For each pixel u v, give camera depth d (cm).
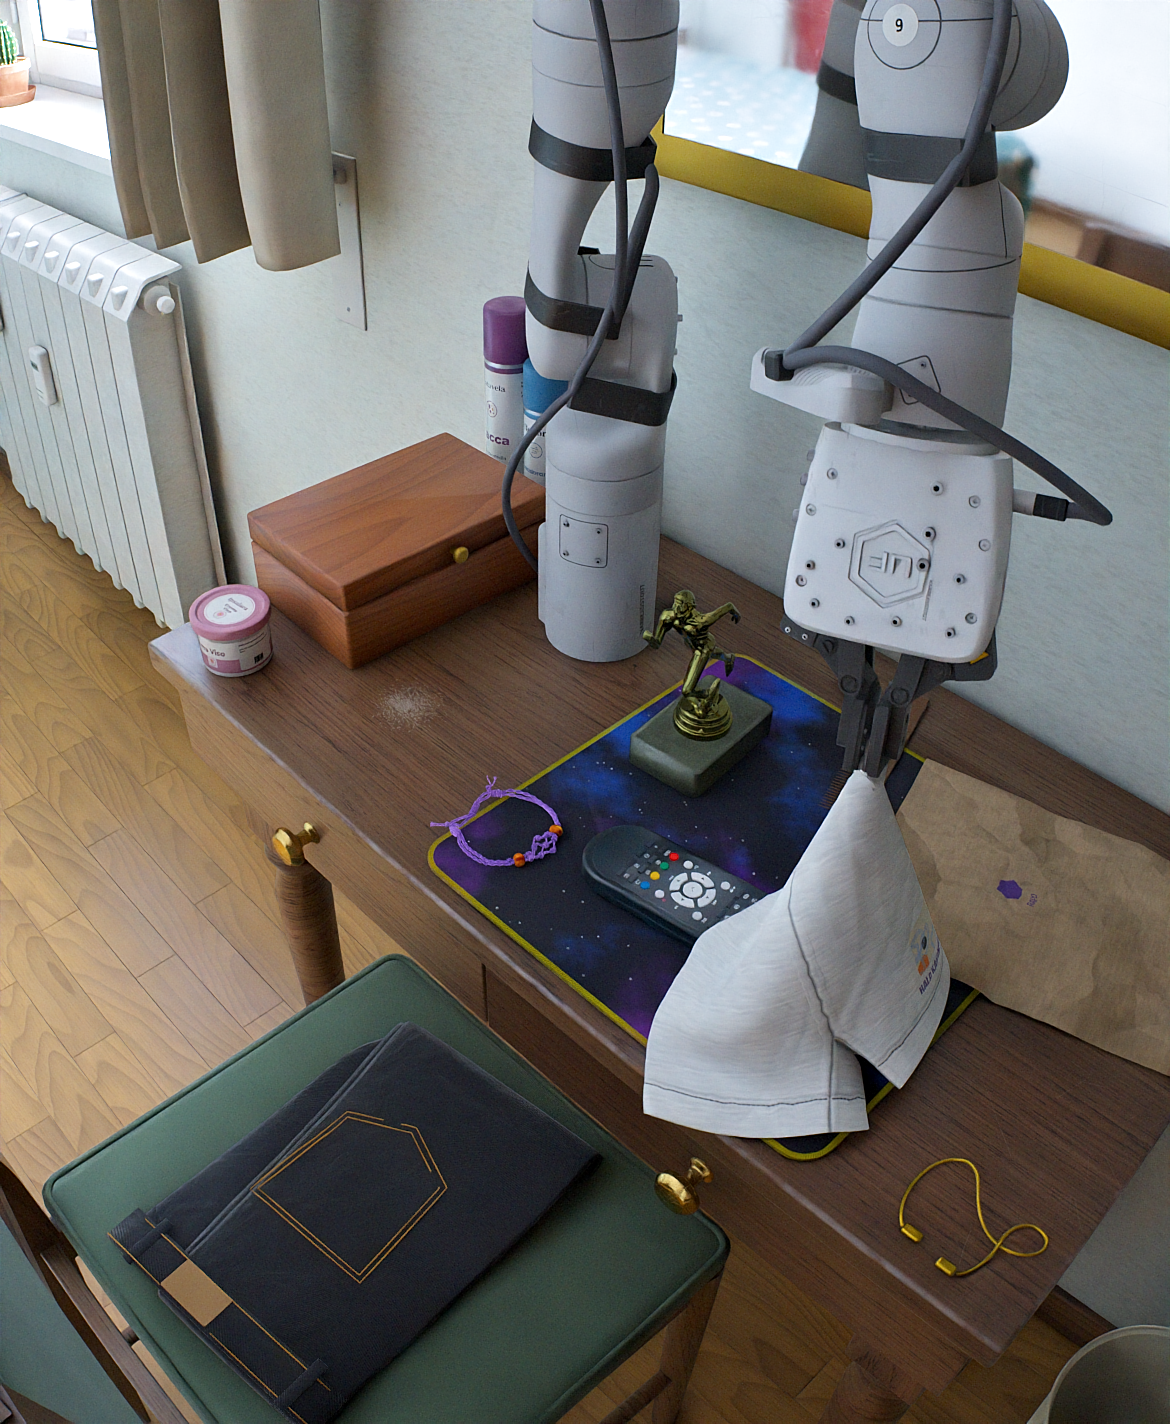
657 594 110.6
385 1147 96.3
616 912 81.7
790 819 88.4
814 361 50.8
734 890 80.4
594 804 89.6
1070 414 82.2
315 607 102.0
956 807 88.8
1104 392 79.4
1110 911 81.0
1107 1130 67.9
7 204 193.4
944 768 91.8
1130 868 83.1
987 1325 58.8
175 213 127.0
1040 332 81.0
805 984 66.1
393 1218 91.3
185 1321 83.9
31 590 241.0
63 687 217.1
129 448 180.8
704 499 113.7
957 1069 71.9
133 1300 87.4
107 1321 88.3
